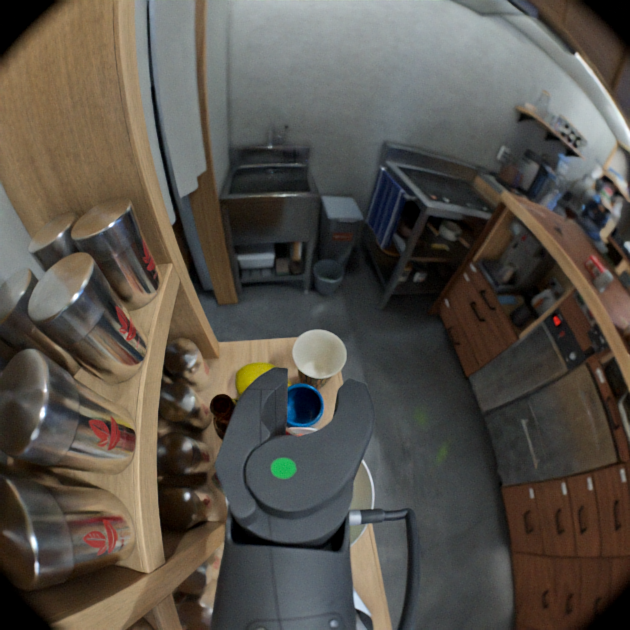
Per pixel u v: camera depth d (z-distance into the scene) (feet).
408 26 1.927
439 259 4.051
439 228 4.673
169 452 0.919
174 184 1.630
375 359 4.391
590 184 4.287
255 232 3.658
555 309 2.214
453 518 2.764
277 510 0.269
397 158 3.927
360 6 1.672
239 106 2.968
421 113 3.362
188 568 0.457
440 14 1.619
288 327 4.575
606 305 1.509
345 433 0.408
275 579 0.187
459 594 1.856
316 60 2.493
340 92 3.014
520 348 2.844
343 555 0.251
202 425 1.244
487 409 3.461
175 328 1.233
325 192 4.714
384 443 3.518
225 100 2.732
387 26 1.967
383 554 2.445
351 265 5.762
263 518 0.280
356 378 4.138
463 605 1.689
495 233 3.219
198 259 4.151
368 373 4.215
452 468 3.291
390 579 2.174
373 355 4.435
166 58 0.892
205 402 1.351
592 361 1.645
